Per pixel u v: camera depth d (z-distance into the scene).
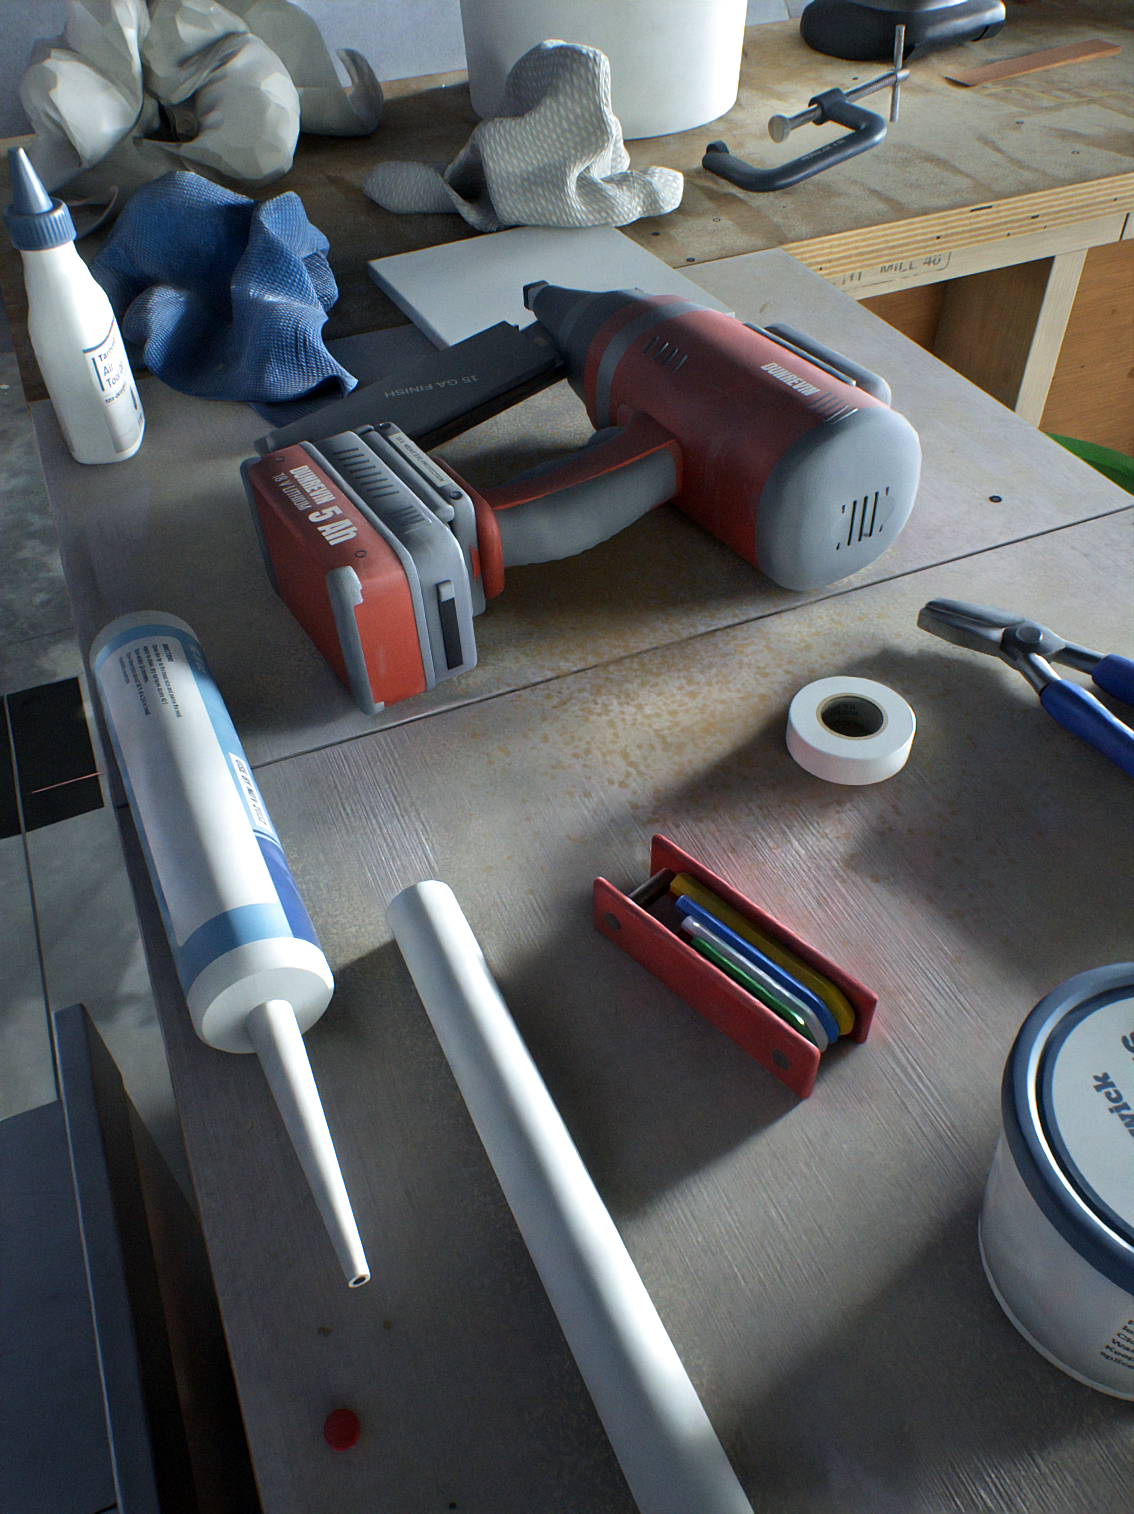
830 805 0.506
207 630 0.602
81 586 0.632
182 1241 0.980
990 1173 0.357
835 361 0.620
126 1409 0.673
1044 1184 0.297
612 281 0.855
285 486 0.550
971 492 0.672
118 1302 0.715
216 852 0.433
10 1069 1.513
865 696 0.530
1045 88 1.172
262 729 0.549
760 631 0.590
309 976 0.410
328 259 0.926
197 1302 0.959
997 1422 0.337
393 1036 0.432
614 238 0.909
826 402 0.568
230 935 0.406
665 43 1.045
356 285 0.891
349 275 0.904
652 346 0.629
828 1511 0.323
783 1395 0.344
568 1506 0.326
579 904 0.472
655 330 0.637
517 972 0.450
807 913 0.466
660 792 0.514
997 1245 0.348
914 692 0.555
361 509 0.532
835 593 0.611
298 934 0.415
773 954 0.421
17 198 0.630
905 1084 0.413
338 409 0.665
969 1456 0.332
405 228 0.966
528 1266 0.372
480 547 0.561
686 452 0.601
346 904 0.475
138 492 0.696
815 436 0.551
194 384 0.781
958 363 1.238
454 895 0.477
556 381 0.706
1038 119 1.108
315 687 0.569
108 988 1.597
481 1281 0.369
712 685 0.562
